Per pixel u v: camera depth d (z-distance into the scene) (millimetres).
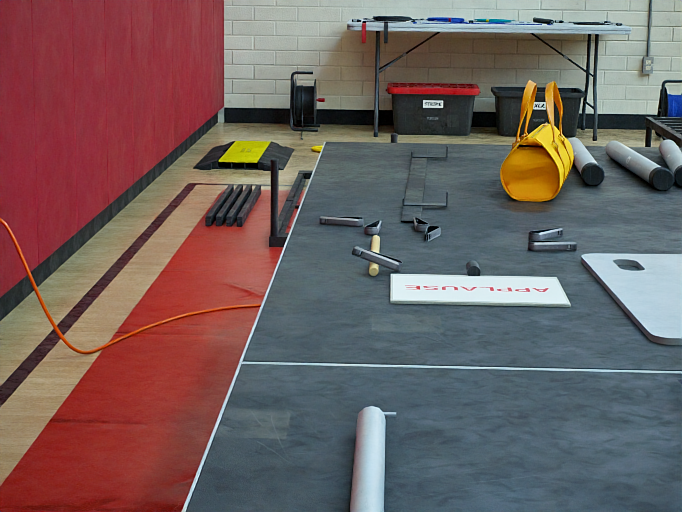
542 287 2403
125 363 4201
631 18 10170
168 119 7792
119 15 6340
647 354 2022
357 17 10235
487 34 10226
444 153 4110
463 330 2141
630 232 2939
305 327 2146
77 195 5559
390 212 3136
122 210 6744
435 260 2639
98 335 4512
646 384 1878
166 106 7714
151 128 7245
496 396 1817
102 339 4465
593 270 2527
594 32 9421
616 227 2992
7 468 3331
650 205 3271
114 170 6295
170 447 3486
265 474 1532
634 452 1616
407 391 1834
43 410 3760
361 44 10271
